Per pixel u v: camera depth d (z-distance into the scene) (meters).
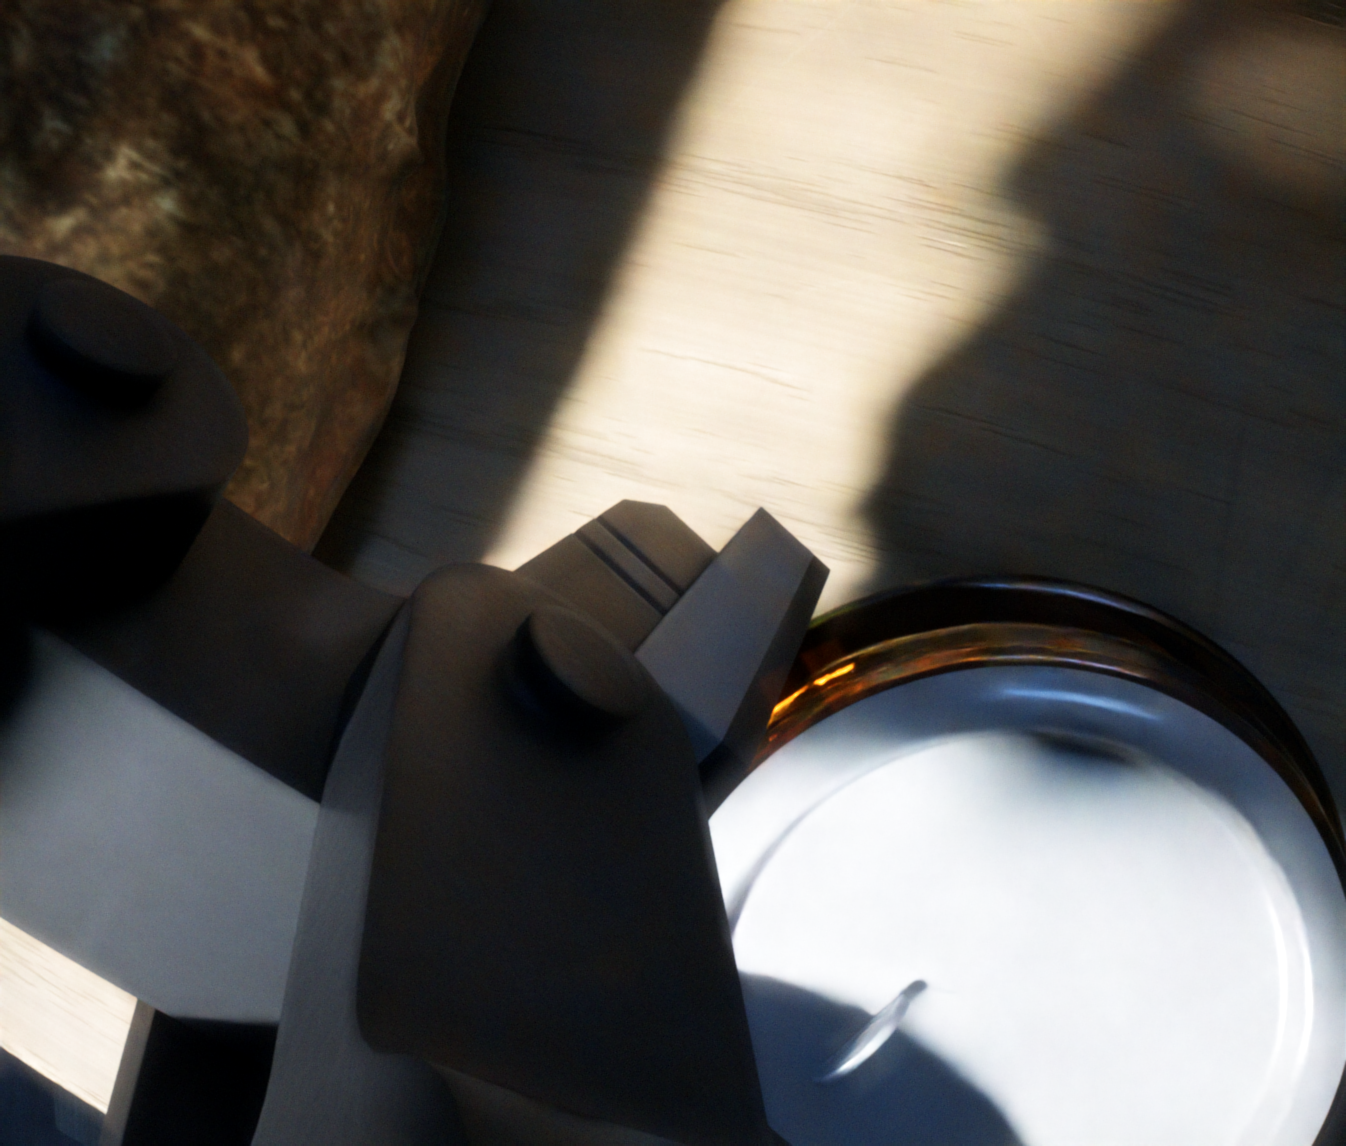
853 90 0.108
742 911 0.067
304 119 0.075
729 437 0.109
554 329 0.114
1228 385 0.099
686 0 0.113
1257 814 0.058
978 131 0.105
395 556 0.117
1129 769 0.062
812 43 0.110
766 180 0.110
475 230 0.117
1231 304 0.099
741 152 0.111
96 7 0.060
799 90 0.110
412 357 0.117
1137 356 0.101
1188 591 0.099
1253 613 0.098
